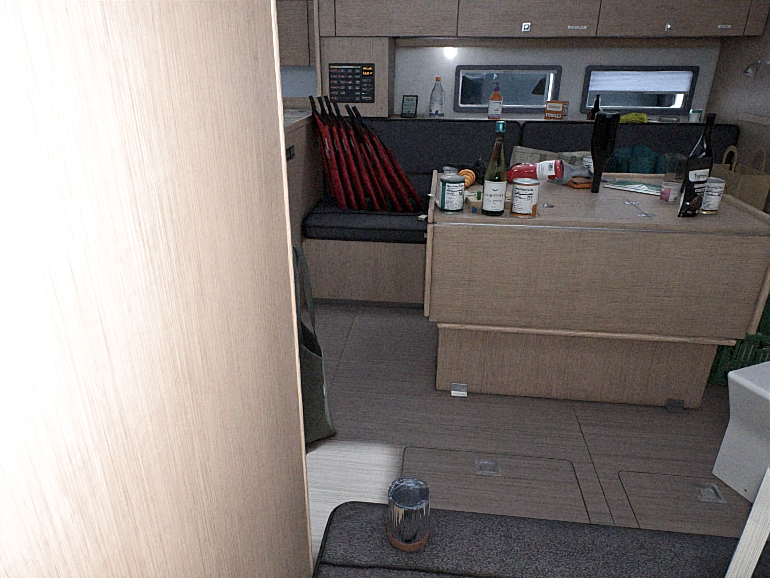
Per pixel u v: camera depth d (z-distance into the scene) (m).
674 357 1.917
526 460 1.738
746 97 2.723
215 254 0.427
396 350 2.382
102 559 0.297
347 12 2.791
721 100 2.967
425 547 0.889
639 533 0.923
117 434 0.305
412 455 1.759
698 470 1.697
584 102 3.174
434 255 1.805
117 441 0.306
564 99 3.213
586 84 3.134
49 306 0.246
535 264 1.774
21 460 0.234
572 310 1.824
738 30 2.611
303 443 0.756
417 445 1.804
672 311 1.782
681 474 1.681
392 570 0.855
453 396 2.063
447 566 0.859
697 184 1.717
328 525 0.952
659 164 2.425
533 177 2.159
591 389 2.012
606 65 3.112
